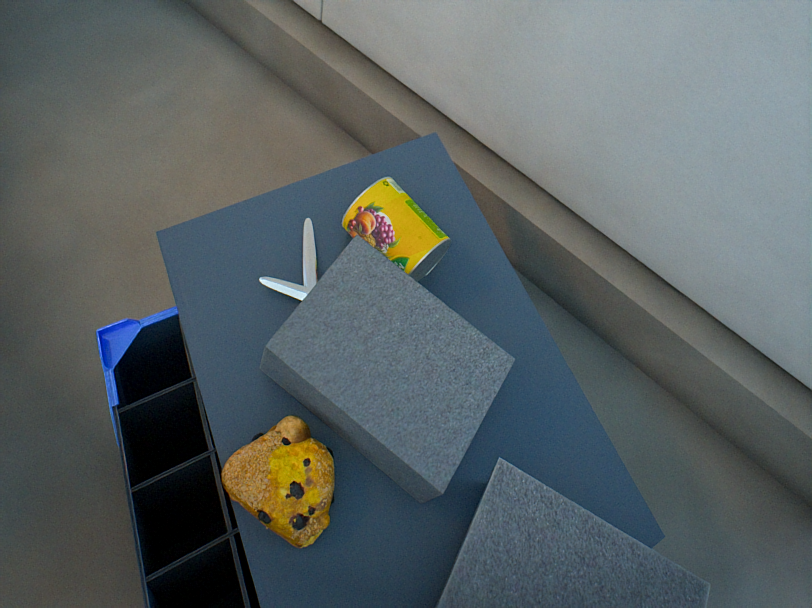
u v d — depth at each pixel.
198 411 0.761
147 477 0.816
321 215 0.835
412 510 0.659
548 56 0.942
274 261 0.785
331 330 0.658
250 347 0.720
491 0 0.956
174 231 0.781
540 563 0.585
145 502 0.665
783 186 0.817
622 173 0.964
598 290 1.036
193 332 0.716
